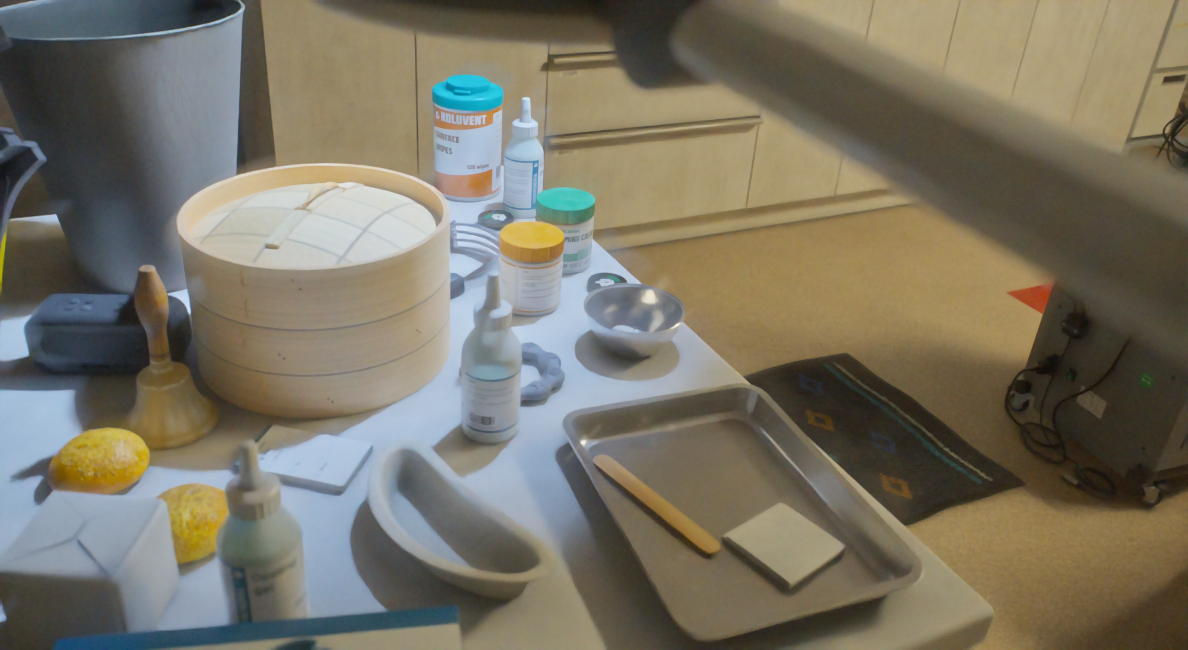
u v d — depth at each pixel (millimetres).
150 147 996
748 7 272
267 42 2294
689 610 717
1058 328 2250
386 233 908
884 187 3439
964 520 2040
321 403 891
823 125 227
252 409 901
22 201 2808
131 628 629
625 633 696
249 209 925
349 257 870
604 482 800
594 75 2720
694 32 274
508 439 889
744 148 3078
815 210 3411
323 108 2425
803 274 3035
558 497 822
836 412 2360
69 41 910
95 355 923
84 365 929
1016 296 2992
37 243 1177
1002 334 2771
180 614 686
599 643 686
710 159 3038
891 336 2720
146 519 647
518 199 1317
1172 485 2192
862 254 3196
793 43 247
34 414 878
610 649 682
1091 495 2142
